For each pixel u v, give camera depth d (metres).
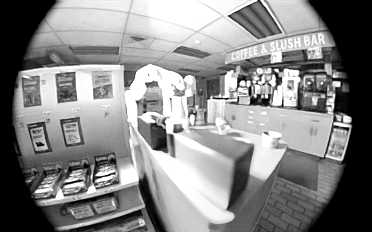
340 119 1.067
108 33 1.620
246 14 1.244
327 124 1.204
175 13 1.340
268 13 1.117
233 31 1.771
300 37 1.383
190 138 0.283
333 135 1.171
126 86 4.527
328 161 1.219
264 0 0.910
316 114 1.344
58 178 0.457
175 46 2.511
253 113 2.416
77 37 1.469
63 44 1.519
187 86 0.764
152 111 4.587
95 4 0.910
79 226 0.415
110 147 0.816
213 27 1.697
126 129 0.860
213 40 2.191
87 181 0.520
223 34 1.914
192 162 0.266
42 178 0.428
